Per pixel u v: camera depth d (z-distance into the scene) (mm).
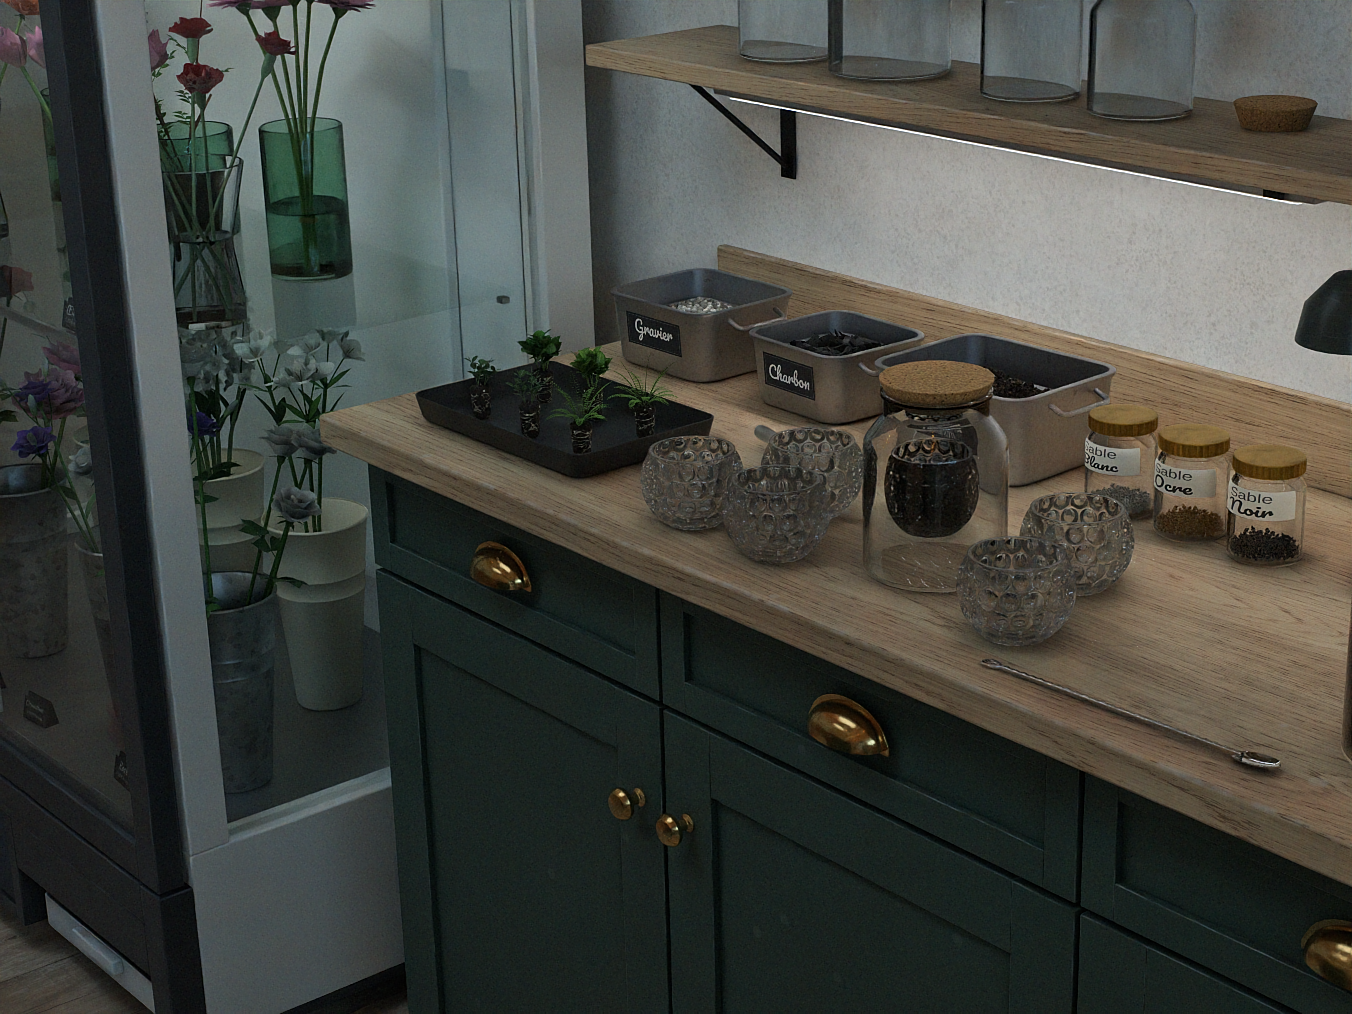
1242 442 2397
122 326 2706
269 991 3069
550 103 3003
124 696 2864
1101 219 2496
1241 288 2375
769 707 2229
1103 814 1907
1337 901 1750
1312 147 2113
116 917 3047
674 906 2417
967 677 1940
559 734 2525
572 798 2535
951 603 2089
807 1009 2295
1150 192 2436
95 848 3058
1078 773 1918
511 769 2618
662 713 2361
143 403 2743
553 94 3003
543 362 2631
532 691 2531
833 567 2178
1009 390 2486
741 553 2217
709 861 2350
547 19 2968
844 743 2102
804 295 2863
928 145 2667
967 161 2626
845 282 2801
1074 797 1928
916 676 1974
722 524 2292
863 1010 2227
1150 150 2153
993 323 2628
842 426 2566
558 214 3054
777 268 2890
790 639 2093
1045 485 2371
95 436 2751
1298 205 2298
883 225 2754
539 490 2398
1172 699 1890
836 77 2514
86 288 2675
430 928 2834
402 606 2704
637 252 3129
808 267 2853
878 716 2108
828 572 2166
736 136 2919
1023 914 2009
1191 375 2428
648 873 2440
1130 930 1928
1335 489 2321
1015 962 2032
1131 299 2490
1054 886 1971
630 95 3062
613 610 2391
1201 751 1801
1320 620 2031
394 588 2708
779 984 2321
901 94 2411
